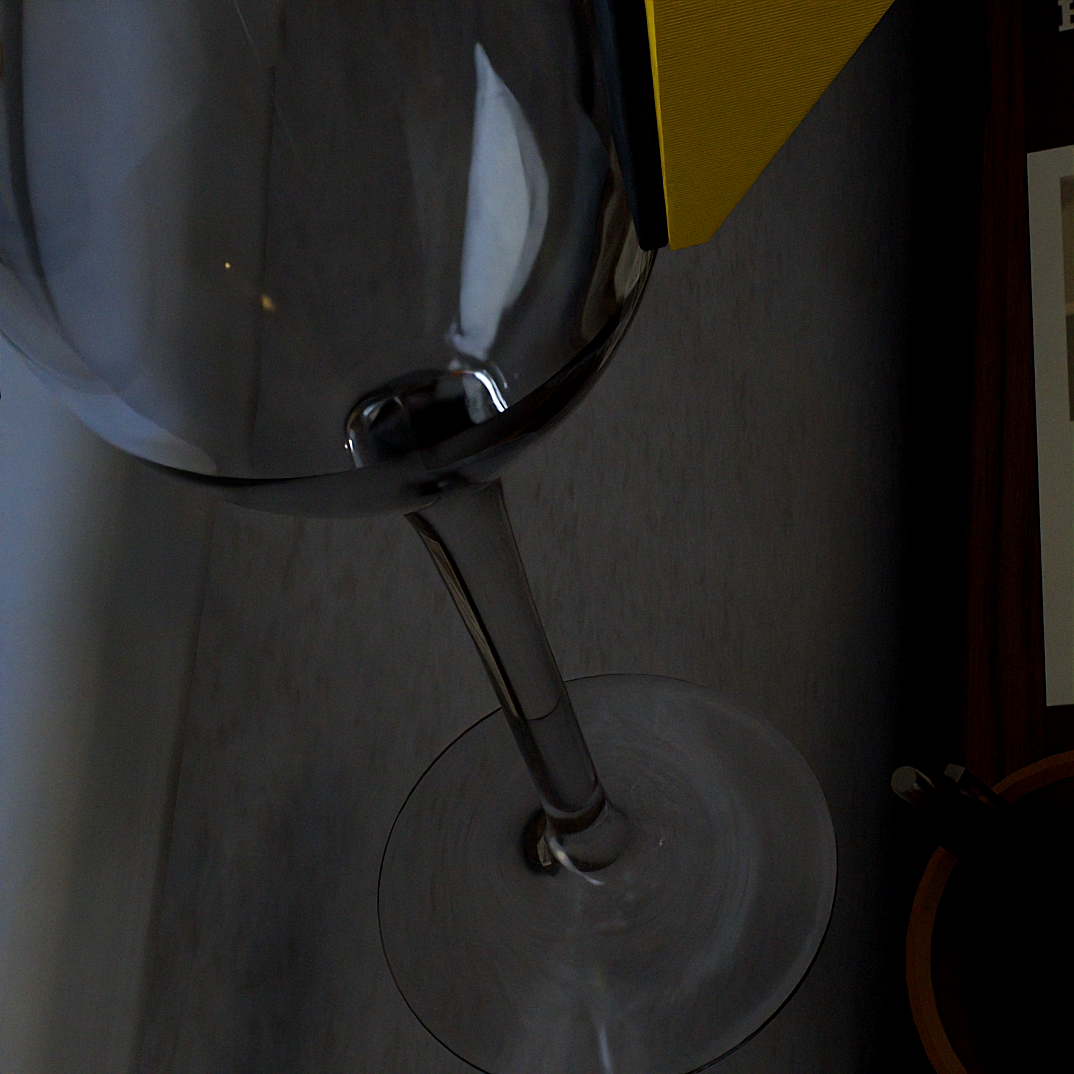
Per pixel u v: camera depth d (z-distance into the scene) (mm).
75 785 217
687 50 124
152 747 227
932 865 396
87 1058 215
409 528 341
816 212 516
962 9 638
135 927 223
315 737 314
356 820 322
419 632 341
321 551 318
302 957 307
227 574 297
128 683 225
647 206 148
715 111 133
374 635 329
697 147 138
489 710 360
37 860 214
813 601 497
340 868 317
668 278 436
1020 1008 441
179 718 233
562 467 389
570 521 390
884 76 568
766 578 473
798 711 485
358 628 326
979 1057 393
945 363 601
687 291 444
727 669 450
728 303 463
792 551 488
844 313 529
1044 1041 454
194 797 287
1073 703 499
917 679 561
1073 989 470
